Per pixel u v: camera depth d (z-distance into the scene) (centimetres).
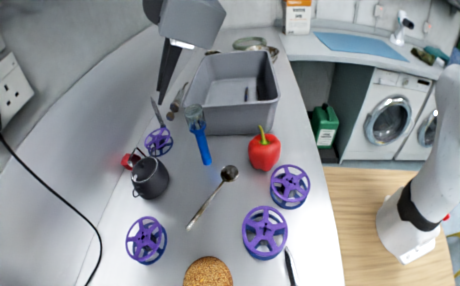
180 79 86.0
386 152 134.5
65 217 30.8
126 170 51.3
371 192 44.1
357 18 110.6
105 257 34.9
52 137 28.0
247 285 29.3
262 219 33.5
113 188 47.1
